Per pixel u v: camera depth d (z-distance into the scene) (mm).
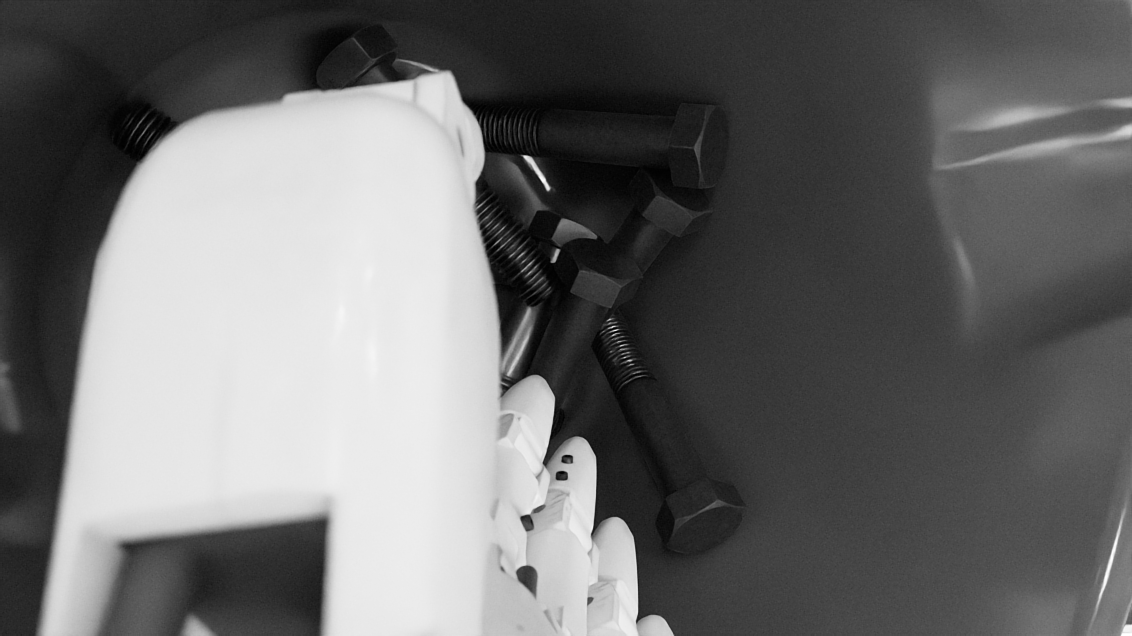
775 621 284
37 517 232
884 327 290
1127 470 231
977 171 257
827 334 308
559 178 386
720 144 304
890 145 268
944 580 258
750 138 306
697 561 317
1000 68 238
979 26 231
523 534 121
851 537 284
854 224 291
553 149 324
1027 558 244
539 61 339
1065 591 234
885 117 264
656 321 378
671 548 306
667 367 371
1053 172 246
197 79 303
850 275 298
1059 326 247
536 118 325
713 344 352
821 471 302
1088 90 232
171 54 283
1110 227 241
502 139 336
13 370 246
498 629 81
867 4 242
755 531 310
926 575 262
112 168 293
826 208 297
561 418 383
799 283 315
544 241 344
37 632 201
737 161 317
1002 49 234
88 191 288
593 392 401
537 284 322
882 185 277
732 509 299
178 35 272
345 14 317
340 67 296
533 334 342
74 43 213
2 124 201
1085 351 240
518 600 89
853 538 284
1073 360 243
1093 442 238
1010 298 259
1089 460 239
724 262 342
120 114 285
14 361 248
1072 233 247
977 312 265
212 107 311
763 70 282
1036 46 229
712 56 290
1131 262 237
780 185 308
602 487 370
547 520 150
